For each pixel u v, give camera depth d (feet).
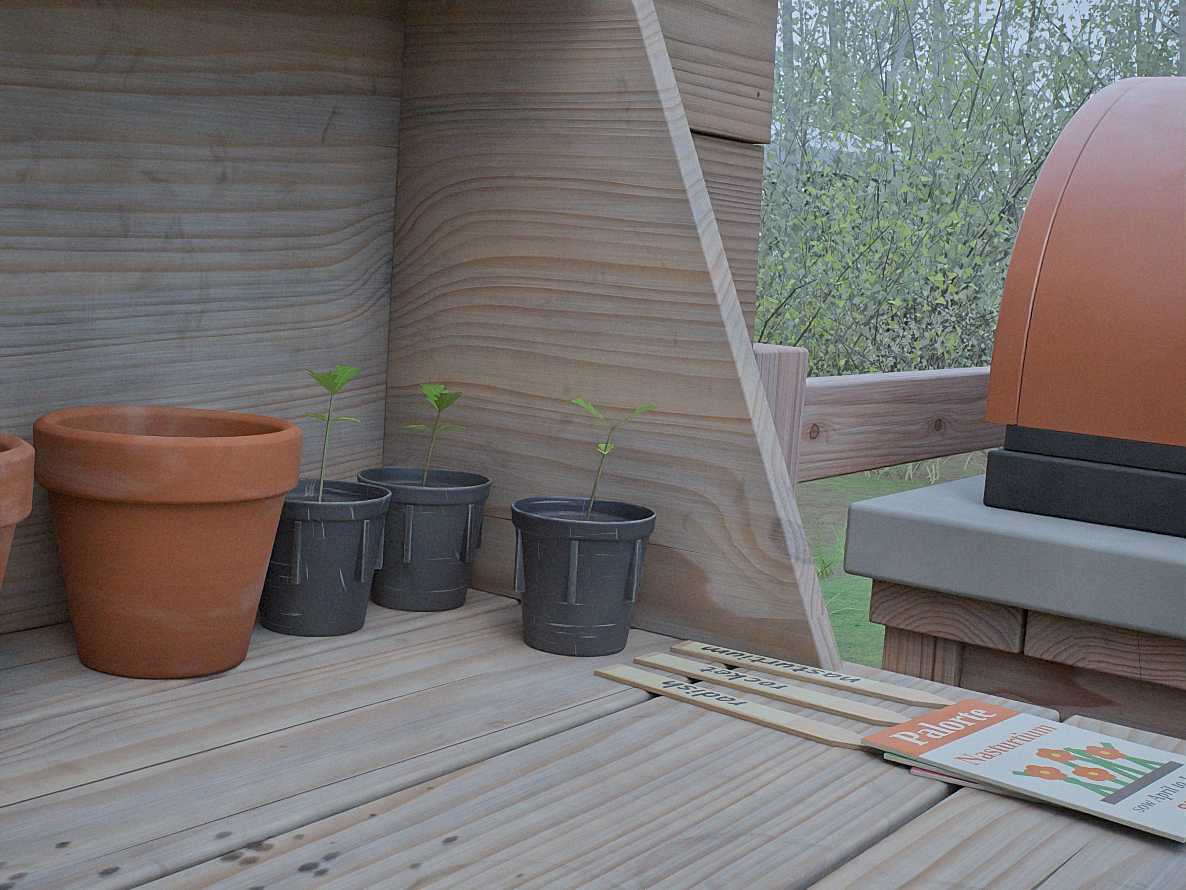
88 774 1.513
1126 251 3.955
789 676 2.038
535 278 2.319
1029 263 4.089
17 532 1.984
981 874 1.413
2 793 1.447
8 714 1.676
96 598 1.817
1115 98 4.436
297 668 1.929
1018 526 3.811
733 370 2.122
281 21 2.237
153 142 2.080
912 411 4.985
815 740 1.775
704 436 2.158
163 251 2.118
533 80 2.298
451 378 2.433
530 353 2.334
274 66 2.237
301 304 2.343
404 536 2.233
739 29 3.678
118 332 2.074
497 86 2.339
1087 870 1.439
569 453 2.302
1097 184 4.104
